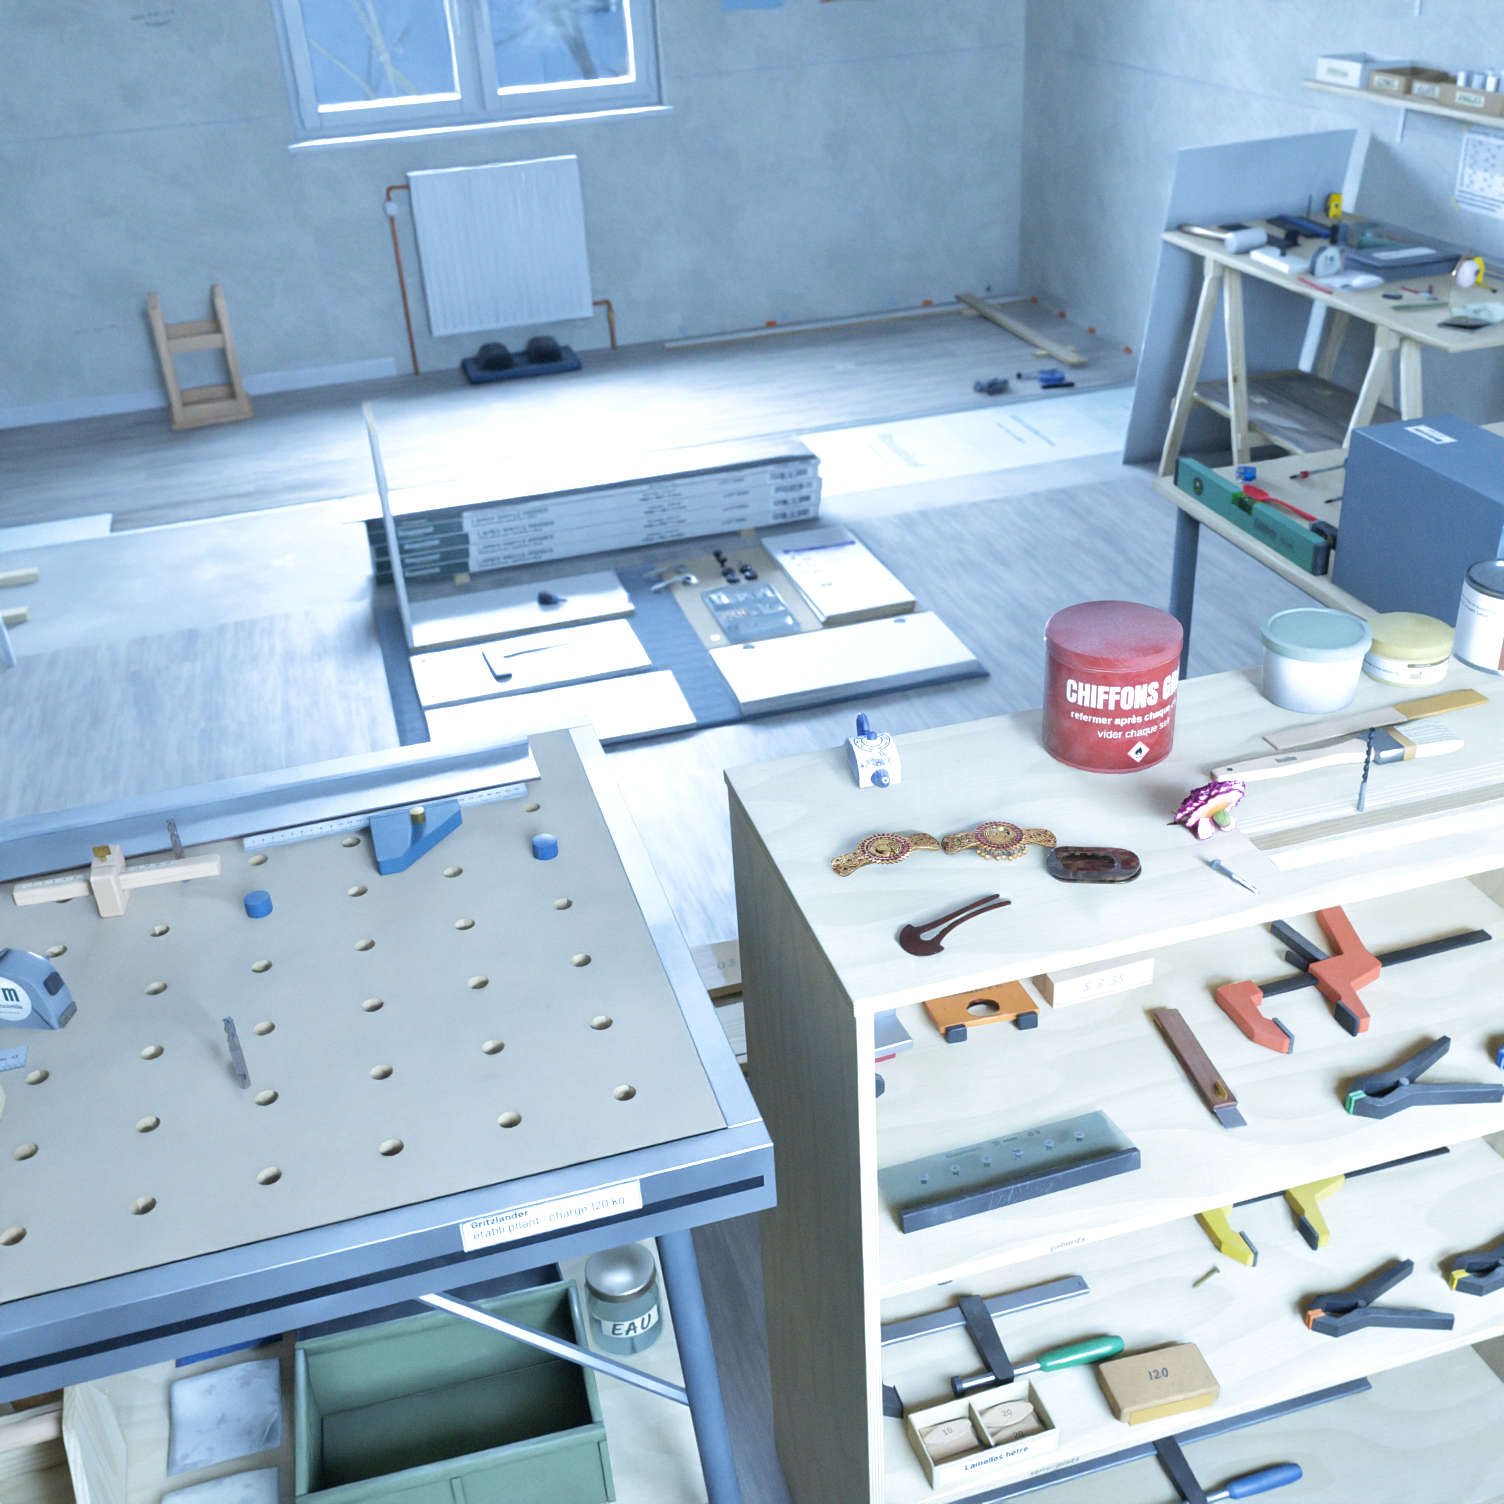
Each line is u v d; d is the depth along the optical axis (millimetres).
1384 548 2111
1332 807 1440
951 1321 1740
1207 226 4610
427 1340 1736
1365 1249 1810
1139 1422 1630
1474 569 1650
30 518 5207
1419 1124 1544
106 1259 1207
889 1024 1644
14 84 5588
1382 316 3721
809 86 6335
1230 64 5140
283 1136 1313
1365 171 4597
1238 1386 1663
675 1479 1666
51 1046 1431
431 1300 1346
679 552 4669
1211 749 1542
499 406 5970
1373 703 1602
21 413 6078
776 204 6515
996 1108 1596
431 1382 1767
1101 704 1477
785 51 6249
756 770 1555
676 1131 1292
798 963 1412
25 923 1602
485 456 5487
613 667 3996
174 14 5624
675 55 6144
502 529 4526
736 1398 2135
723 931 3045
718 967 2649
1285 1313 1740
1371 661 1638
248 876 1653
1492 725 1551
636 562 4623
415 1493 1566
